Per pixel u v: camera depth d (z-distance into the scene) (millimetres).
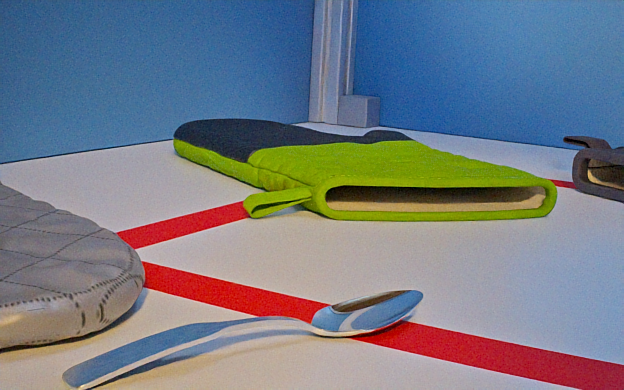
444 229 547
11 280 309
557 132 996
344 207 565
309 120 1086
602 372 323
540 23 988
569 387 308
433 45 1047
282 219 544
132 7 780
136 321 343
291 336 342
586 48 969
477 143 986
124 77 784
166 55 833
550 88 993
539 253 502
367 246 492
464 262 472
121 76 780
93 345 313
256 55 970
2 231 378
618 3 948
